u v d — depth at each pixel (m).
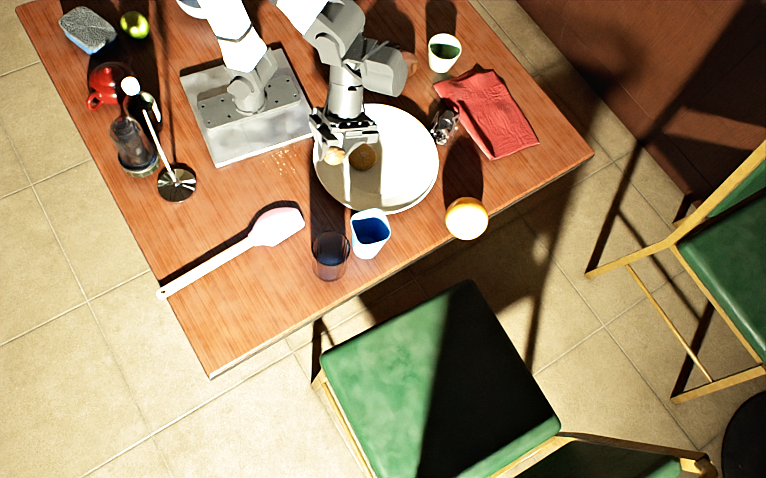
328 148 0.986
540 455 1.691
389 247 1.088
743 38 1.641
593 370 1.805
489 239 1.940
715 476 0.801
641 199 2.064
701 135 1.912
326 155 1.018
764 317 1.426
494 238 1.943
